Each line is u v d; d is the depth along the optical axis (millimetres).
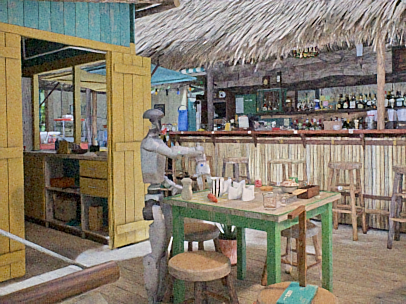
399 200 3912
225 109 8382
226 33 4602
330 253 2546
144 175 2441
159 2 4045
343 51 6858
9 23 3036
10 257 2980
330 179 4179
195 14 5768
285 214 1981
